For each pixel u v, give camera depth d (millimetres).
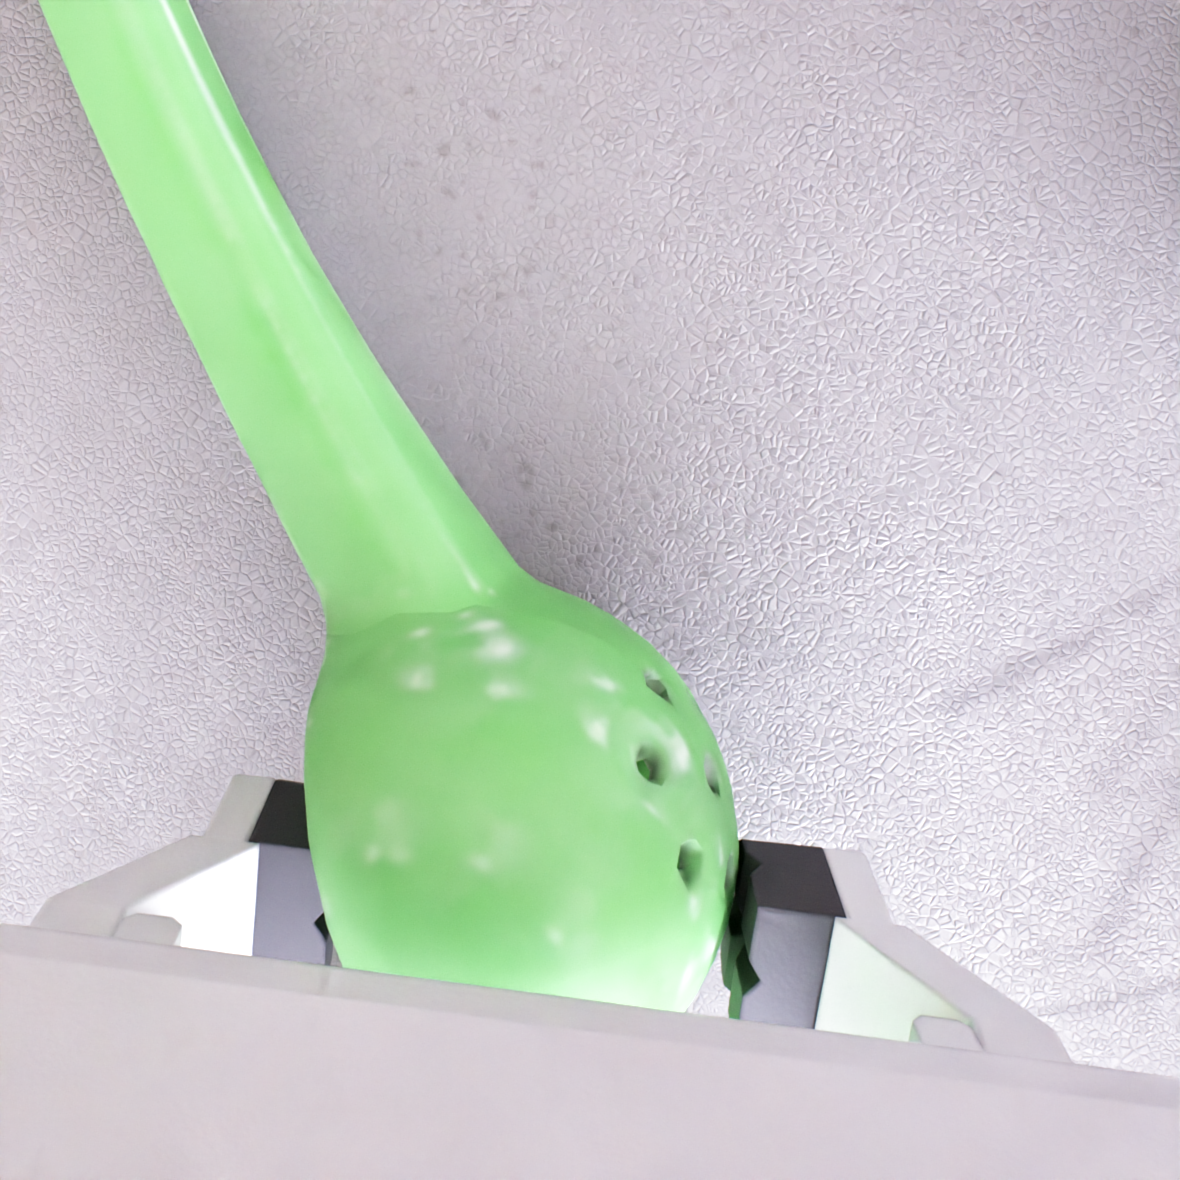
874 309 179
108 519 197
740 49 176
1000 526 182
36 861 208
